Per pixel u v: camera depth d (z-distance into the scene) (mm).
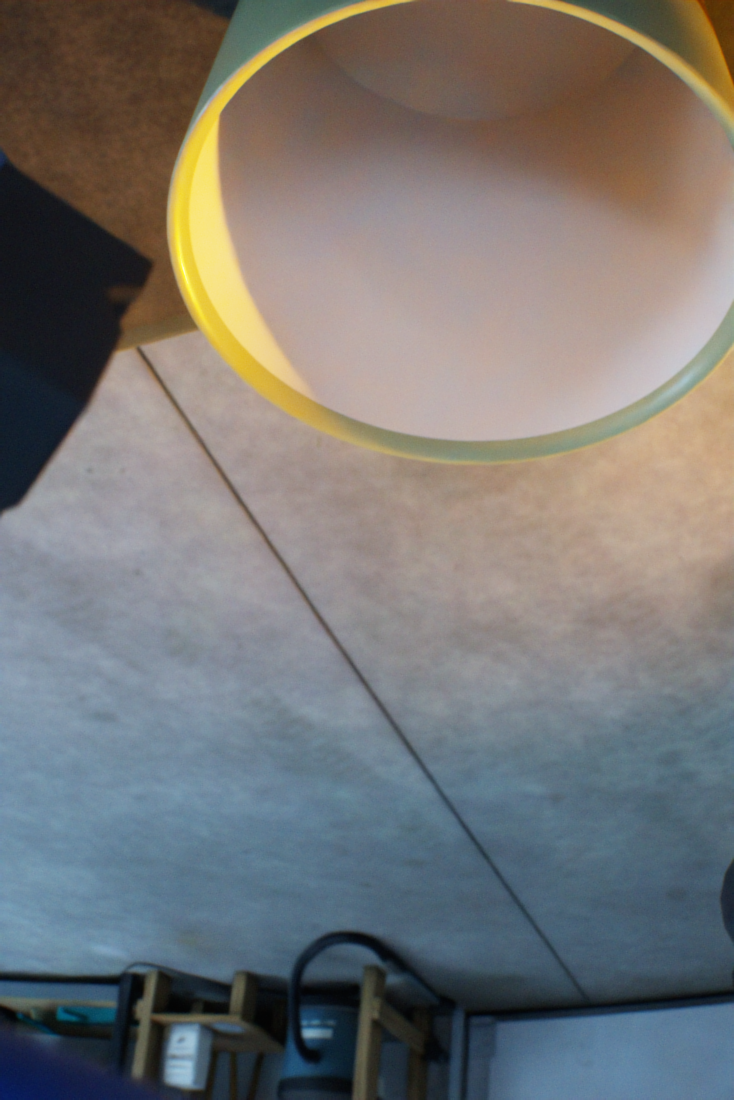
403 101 289
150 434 1579
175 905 3000
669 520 1639
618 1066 3293
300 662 2000
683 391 202
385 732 2168
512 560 1738
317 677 2034
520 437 220
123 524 1739
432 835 2514
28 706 2208
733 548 1676
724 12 262
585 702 2037
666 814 2368
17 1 272
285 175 240
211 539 1752
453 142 285
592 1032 3390
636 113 256
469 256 256
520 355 234
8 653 2059
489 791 2329
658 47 150
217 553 1778
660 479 1573
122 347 376
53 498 1702
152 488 1669
